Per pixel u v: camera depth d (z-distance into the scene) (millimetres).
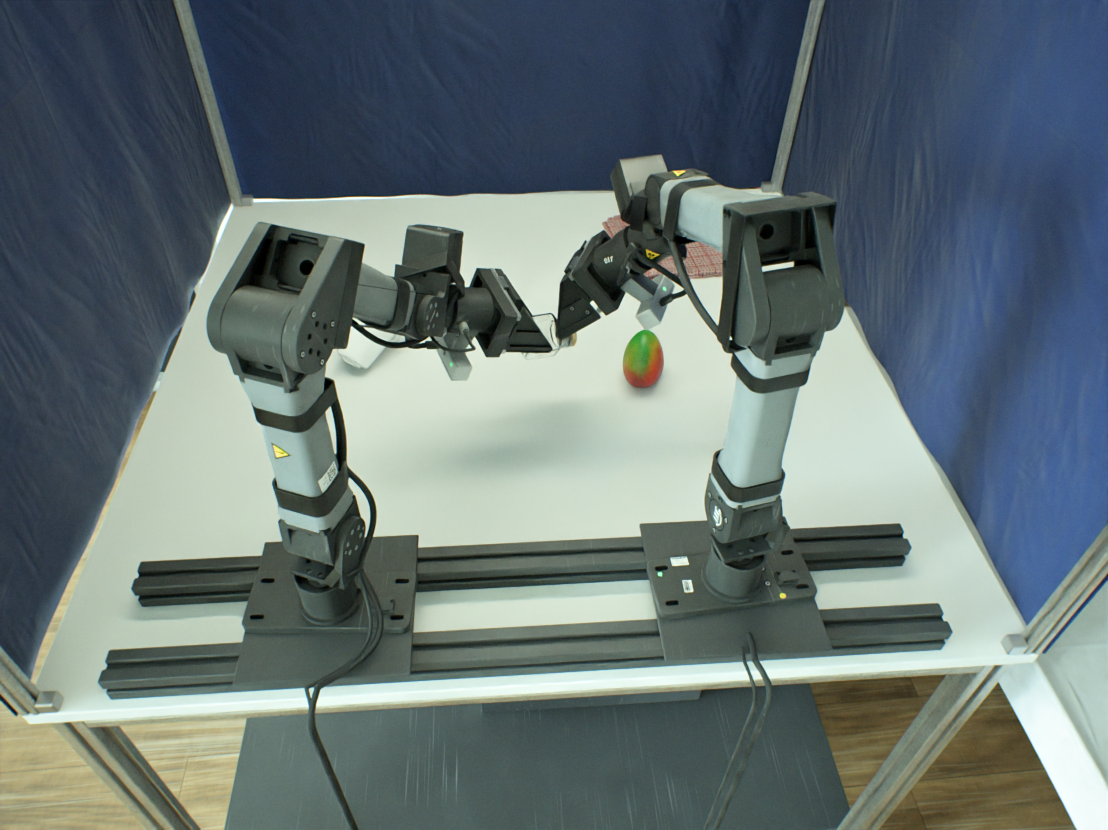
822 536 1010
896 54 1214
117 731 989
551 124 1608
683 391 1261
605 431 1195
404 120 1584
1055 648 1116
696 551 983
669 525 1011
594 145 1646
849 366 1308
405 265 956
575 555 985
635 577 1000
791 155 1661
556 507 1090
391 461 1148
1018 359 969
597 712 1594
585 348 1335
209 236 1522
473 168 1662
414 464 1144
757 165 1699
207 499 1094
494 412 1222
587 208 1664
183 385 1260
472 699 938
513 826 1439
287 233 703
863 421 1216
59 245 1002
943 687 1064
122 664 882
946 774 1740
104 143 1124
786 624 911
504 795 1478
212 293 1436
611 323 1385
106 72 1145
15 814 1662
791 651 887
